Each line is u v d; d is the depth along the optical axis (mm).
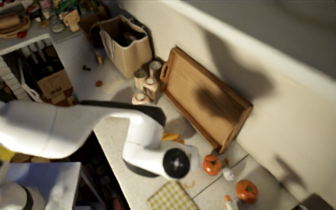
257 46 265
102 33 1378
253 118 820
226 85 875
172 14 1020
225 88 856
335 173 613
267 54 257
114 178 1275
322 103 564
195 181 878
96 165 1631
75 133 461
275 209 778
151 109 571
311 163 672
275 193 814
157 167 504
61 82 2303
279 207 781
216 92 926
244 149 951
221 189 846
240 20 302
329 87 211
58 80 2267
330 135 581
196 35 922
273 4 323
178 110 1125
